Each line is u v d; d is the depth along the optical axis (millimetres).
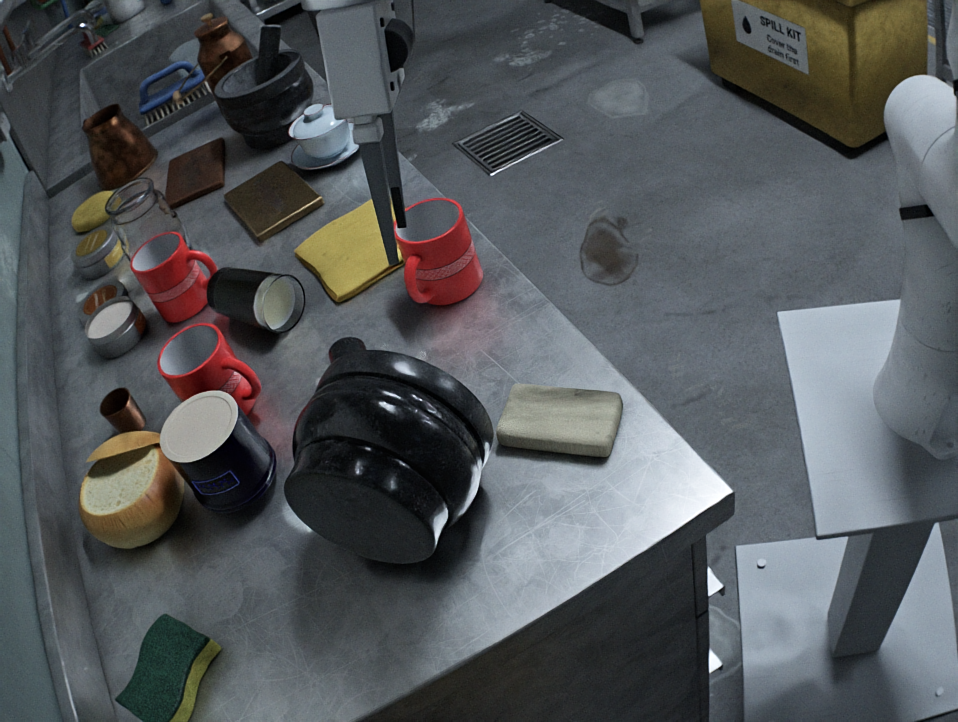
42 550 713
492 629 646
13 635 584
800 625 1420
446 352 882
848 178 2288
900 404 842
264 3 4351
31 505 760
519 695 738
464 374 853
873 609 1194
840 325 992
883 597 1162
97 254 1166
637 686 874
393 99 486
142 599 744
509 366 845
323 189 1182
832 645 1347
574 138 2764
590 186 2548
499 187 2662
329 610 693
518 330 878
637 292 2170
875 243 2076
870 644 1306
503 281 939
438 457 628
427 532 627
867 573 1102
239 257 1115
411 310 943
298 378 911
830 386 933
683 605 792
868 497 817
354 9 441
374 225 1060
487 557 695
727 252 2193
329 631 678
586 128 2792
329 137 1187
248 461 757
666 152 2583
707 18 2605
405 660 643
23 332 999
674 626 815
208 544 775
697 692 1004
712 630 1480
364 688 632
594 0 3576
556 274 2298
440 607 671
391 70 483
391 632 664
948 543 1439
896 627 1347
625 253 2290
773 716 1308
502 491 740
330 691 636
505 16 3660
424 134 3030
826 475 852
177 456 728
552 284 2273
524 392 787
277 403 892
